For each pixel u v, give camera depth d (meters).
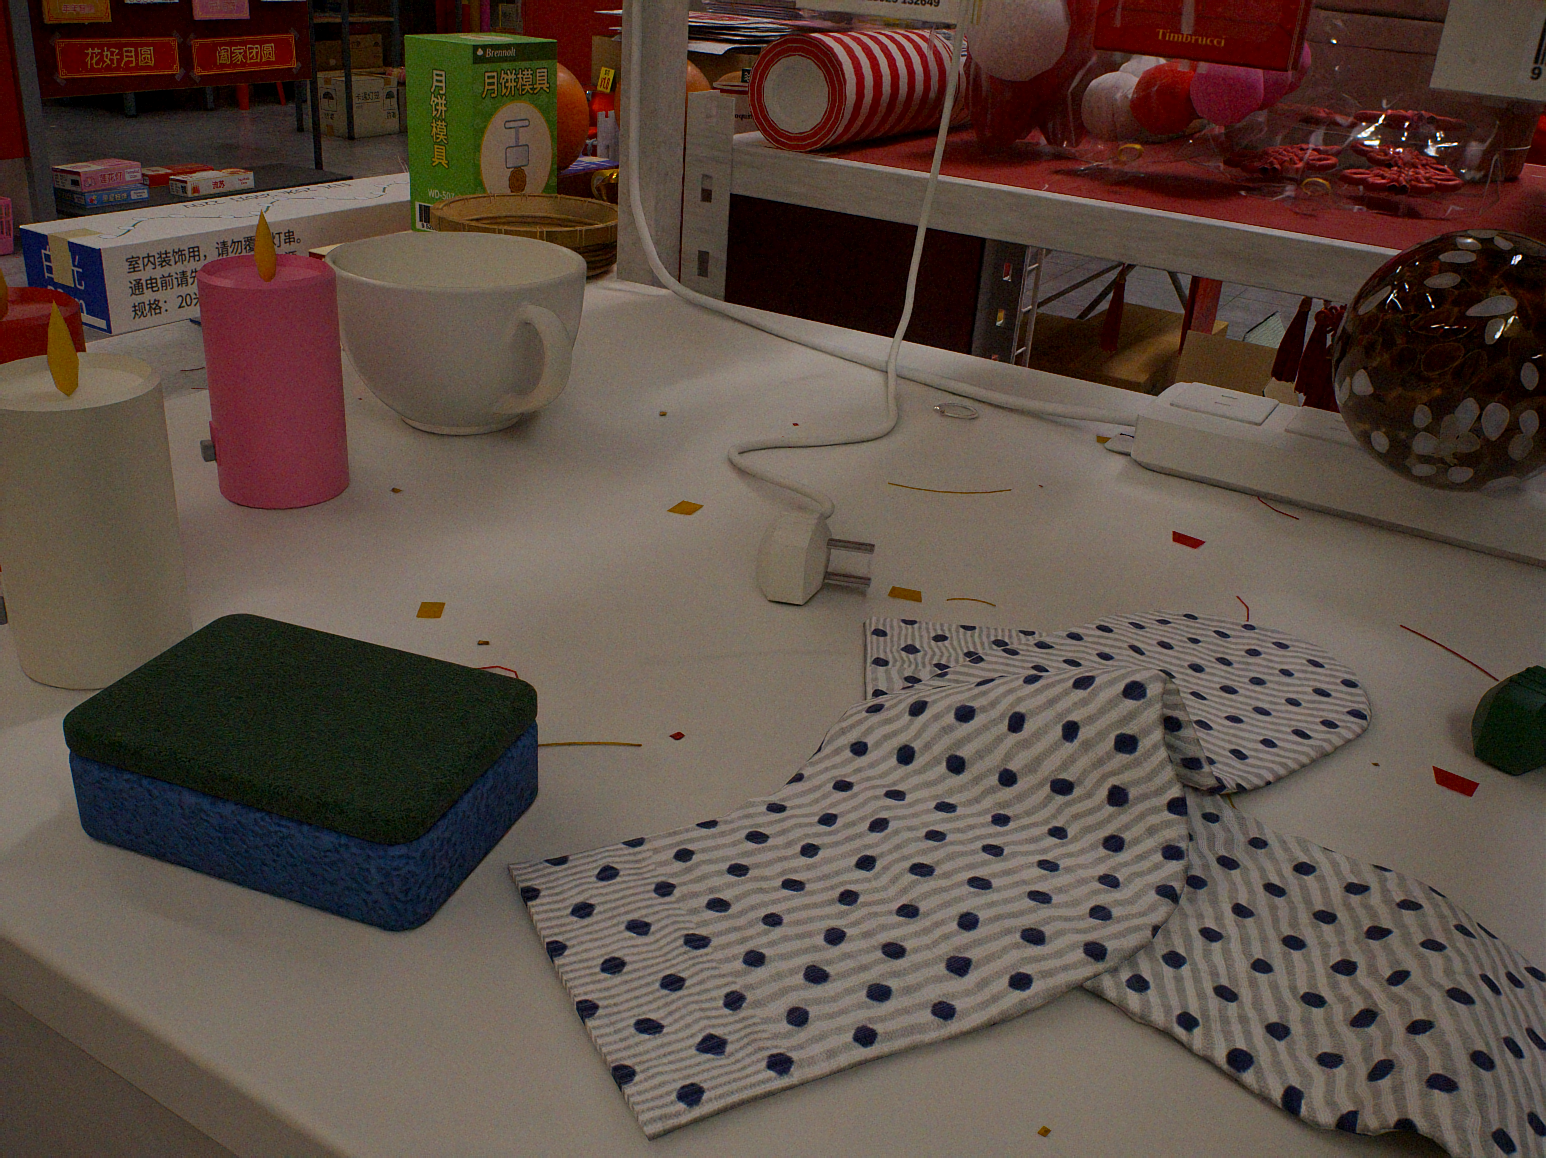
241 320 0.466
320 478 0.501
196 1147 0.305
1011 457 0.605
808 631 0.440
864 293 1.183
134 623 0.374
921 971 0.289
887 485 0.563
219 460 0.496
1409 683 0.436
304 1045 0.265
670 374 0.681
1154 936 0.302
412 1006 0.276
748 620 0.444
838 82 0.837
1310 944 0.305
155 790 0.301
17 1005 0.298
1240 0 0.665
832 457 0.589
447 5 7.186
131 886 0.303
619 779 0.356
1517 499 0.526
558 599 0.448
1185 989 0.290
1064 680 0.340
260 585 0.441
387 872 0.287
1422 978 0.281
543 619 0.434
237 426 0.483
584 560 0.476
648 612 0.444
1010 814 0.336
